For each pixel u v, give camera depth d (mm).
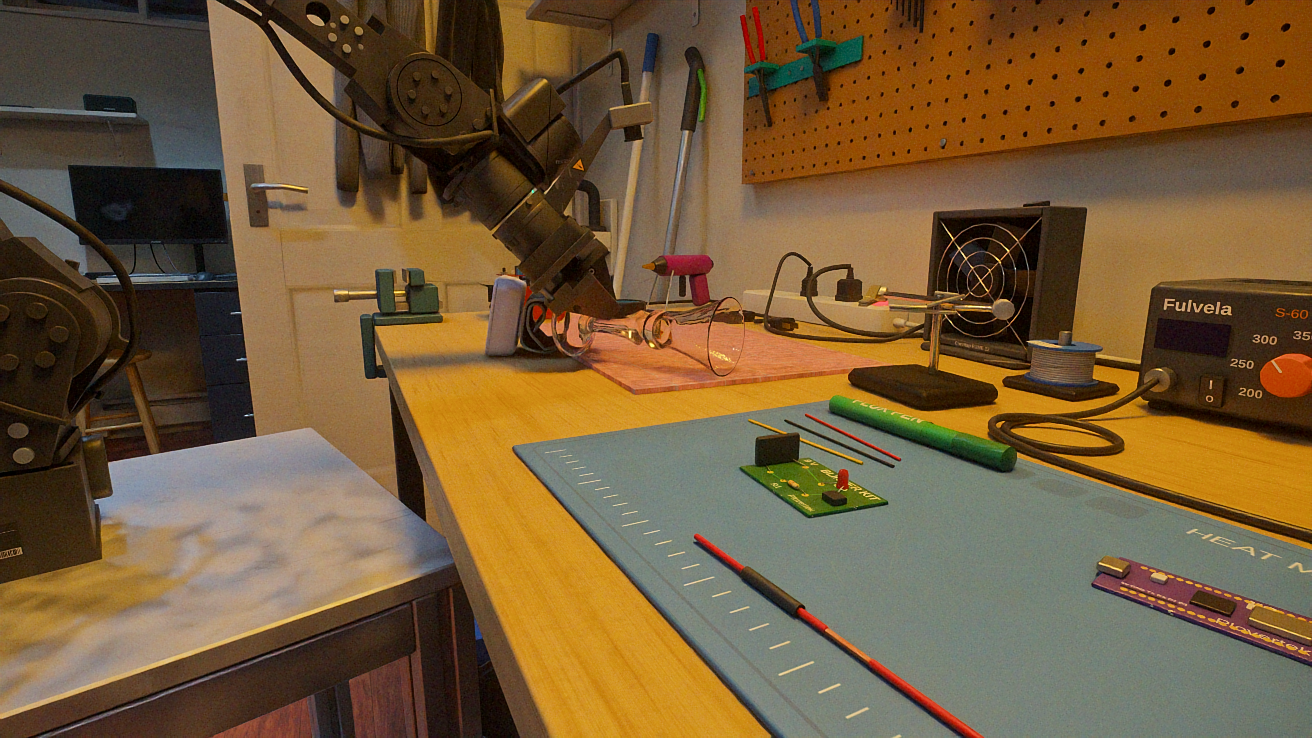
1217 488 292
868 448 342
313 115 1579
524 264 526
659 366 558
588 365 573
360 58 461
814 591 202
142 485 533
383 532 451
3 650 313
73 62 2598
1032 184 670
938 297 462
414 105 472
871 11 813
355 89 477
